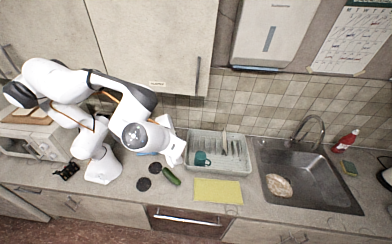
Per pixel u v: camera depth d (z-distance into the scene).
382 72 0.896
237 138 1.268
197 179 1.028
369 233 0.844
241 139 1.256
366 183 1.046
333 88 0.981
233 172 1.030
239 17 0.713
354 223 0.877
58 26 0.622
